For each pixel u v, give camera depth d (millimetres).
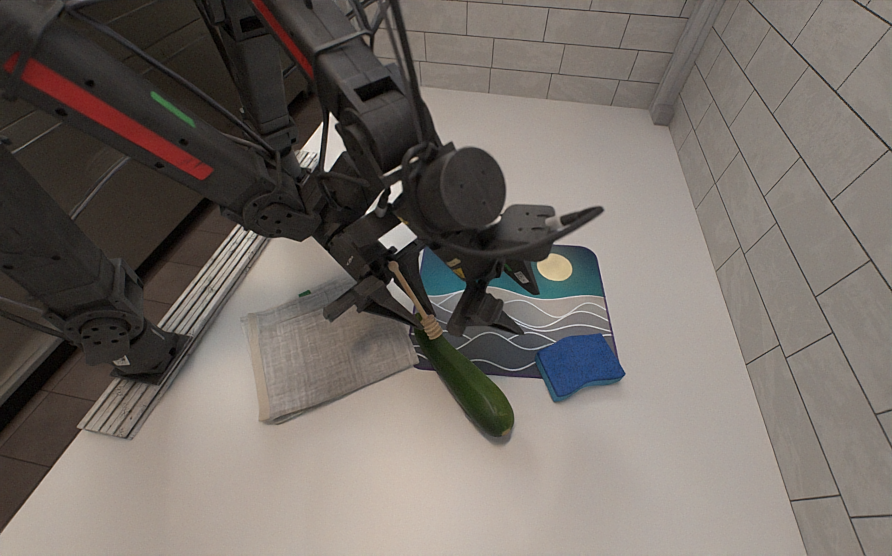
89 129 258
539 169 766
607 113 912
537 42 852
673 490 406
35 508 388
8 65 220
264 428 441
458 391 431
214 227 1710
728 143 621
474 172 268
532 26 828
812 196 433
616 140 838
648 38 807
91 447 425
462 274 361
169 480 405
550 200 706
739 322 526
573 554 370
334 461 419
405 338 508
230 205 352
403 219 328
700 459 426
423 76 964
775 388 445
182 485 403
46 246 299
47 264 310
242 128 357
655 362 501
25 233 286
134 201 1377
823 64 447
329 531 379
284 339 496
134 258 1411
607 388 477
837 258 389
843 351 368
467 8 823
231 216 356
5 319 1096
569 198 710
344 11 838
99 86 245
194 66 1536
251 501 394
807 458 389
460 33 866
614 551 372
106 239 1300
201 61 1566
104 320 366
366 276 452
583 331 526
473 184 268
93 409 432
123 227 1352
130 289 396
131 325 389
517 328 394
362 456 423
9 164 274
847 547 336
